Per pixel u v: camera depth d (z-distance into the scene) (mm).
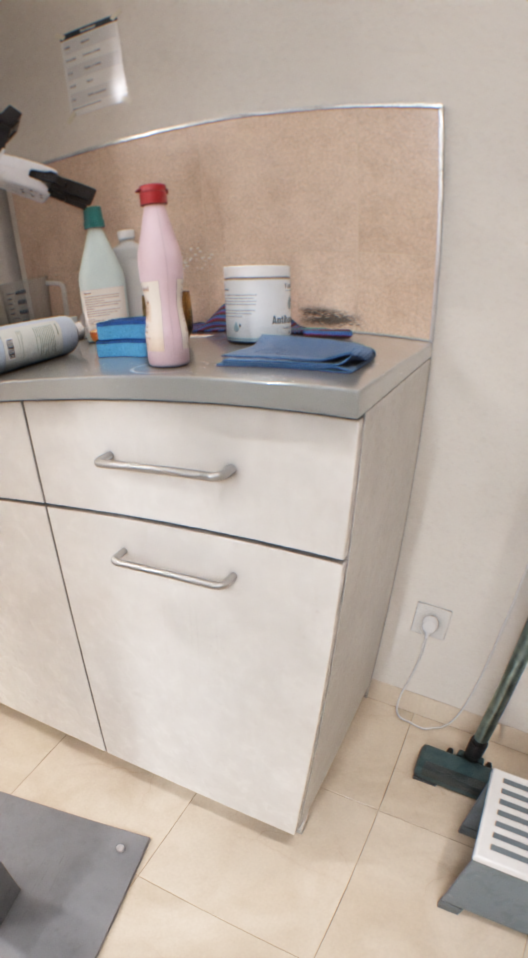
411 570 1062
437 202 543
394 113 460
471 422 786
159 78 562
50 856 1117
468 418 784
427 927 919
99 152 717
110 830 1151
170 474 576
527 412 713
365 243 655
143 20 467
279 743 853
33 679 1180
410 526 997
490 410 751
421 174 520
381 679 1307
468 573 986
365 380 453
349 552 579
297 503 554
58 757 1333
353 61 420
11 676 1233
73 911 1020
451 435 824
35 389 613
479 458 821
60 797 1243
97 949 959
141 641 876
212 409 529
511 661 910
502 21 259
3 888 995
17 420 685
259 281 590
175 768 1092
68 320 718
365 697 1371
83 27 503
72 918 1010
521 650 876
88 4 458
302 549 592
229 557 660
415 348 648
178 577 681
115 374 551
